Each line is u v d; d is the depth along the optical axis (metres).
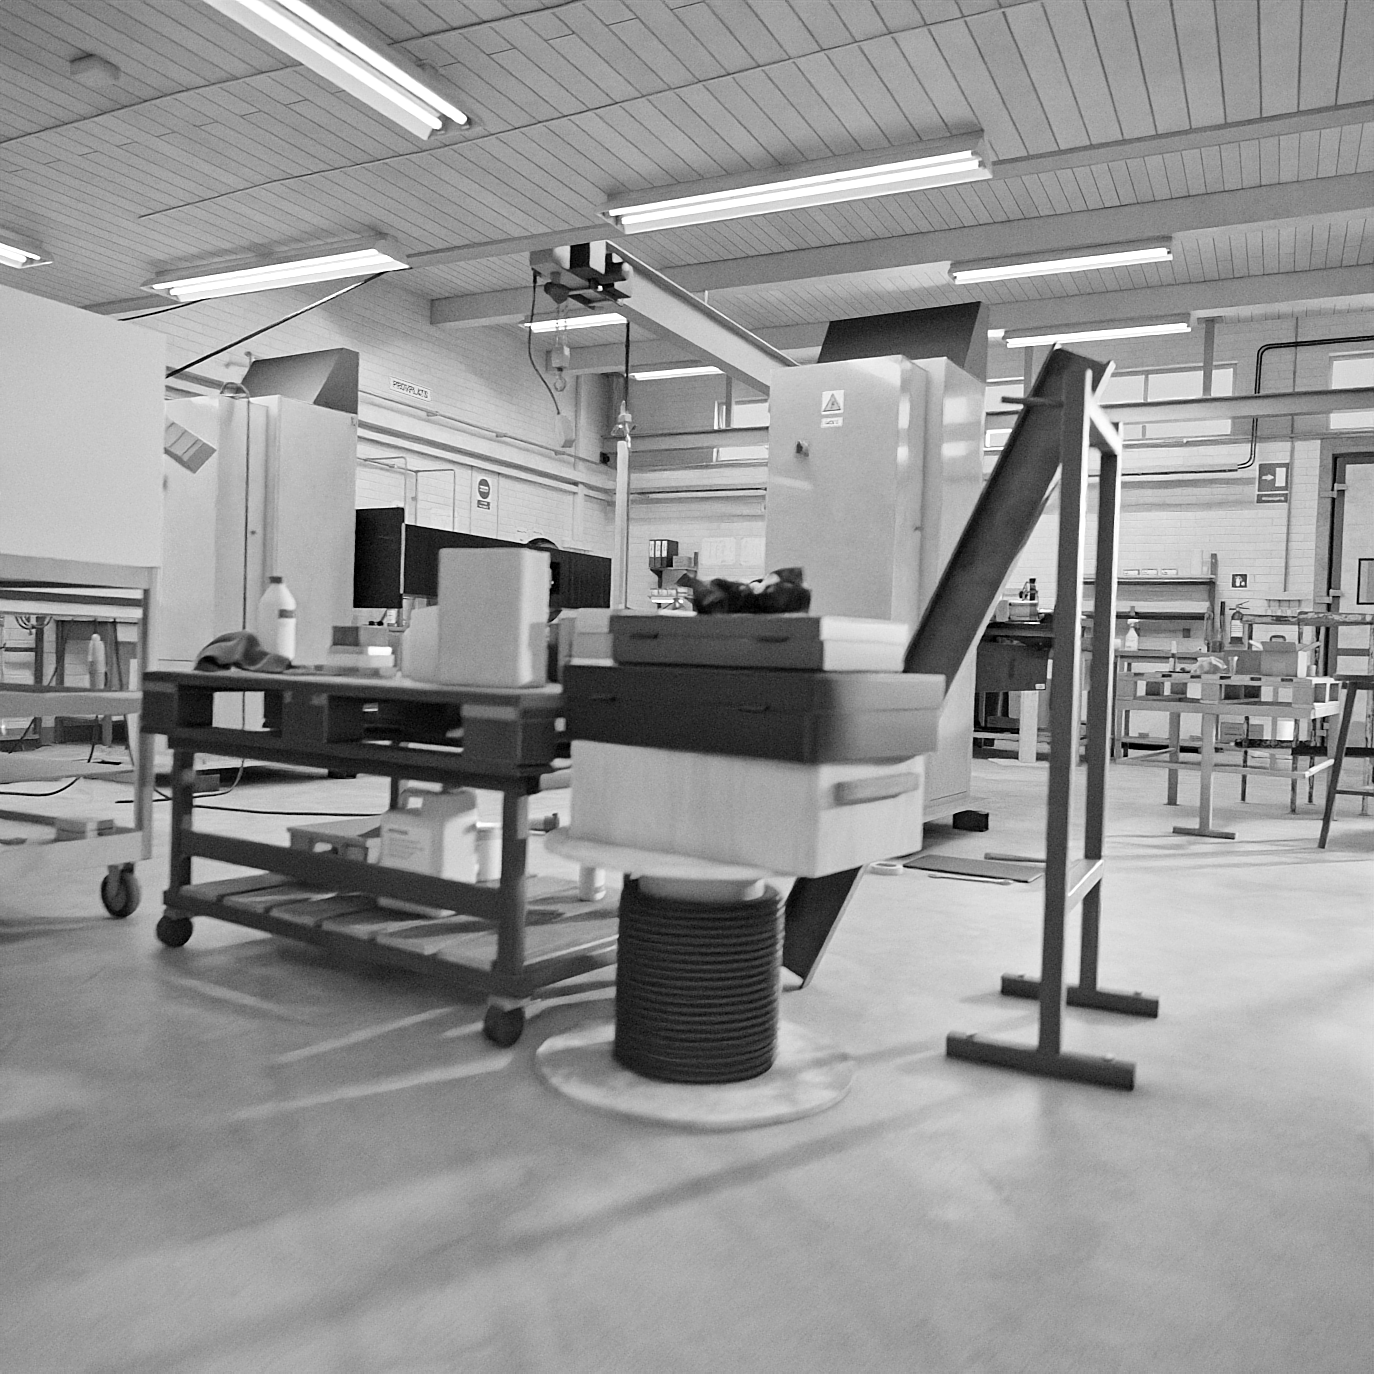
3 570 2.663
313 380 6.217
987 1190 1.619
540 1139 1.738
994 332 10.672
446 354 11.285
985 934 3.157
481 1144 1.713
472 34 3.622
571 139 4.338
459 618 2.299
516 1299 1.309
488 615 2.275
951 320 5.117
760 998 1.979
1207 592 11.077
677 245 9.368
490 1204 1.530
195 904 2.696
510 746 2.066
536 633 2.318
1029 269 8.687
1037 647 6.698
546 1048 2.091
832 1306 1.316
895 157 4.211
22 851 2.730
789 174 4.399
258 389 6.430
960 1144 1.771
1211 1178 1.683
